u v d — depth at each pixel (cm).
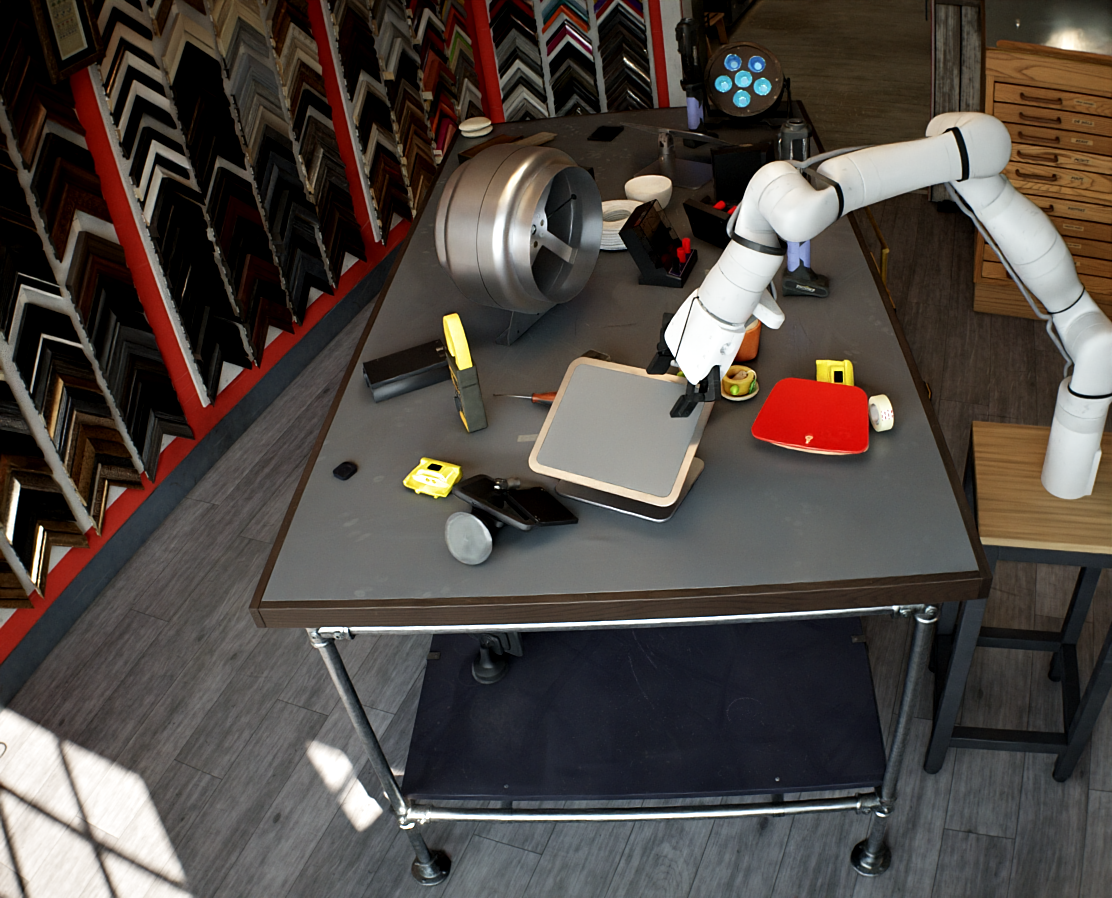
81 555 263.1
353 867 193.3
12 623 239.6
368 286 386.3
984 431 170.8
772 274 119.9
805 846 184.3
